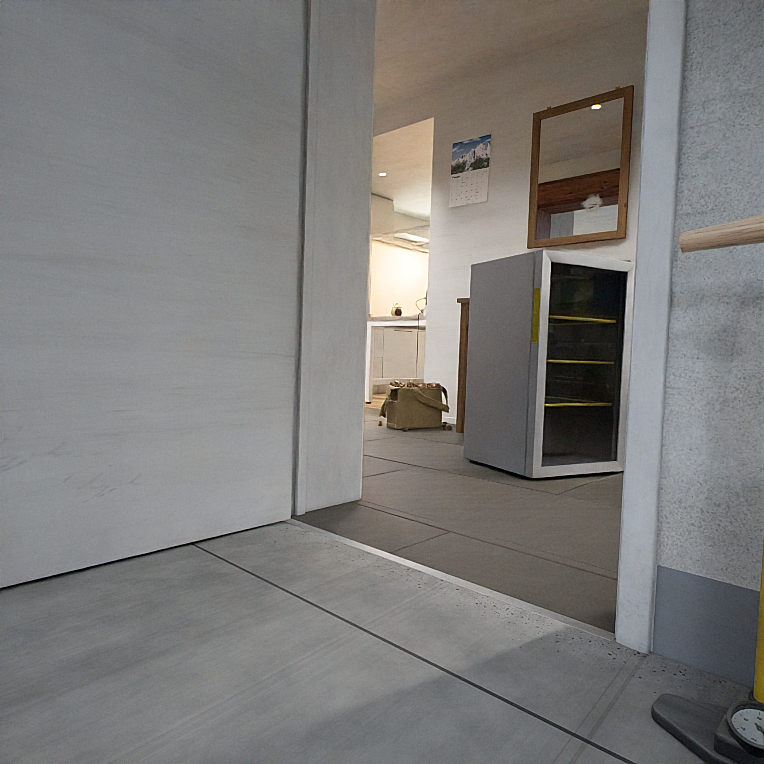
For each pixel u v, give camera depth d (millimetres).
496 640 913
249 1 1329
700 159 840
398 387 3434
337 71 1597
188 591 1057
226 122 1304
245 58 1330
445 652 871
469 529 1500
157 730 672
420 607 1024
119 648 851
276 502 1470
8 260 1006
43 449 1064
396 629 939
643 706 751
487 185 3619
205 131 1267
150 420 1212
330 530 1450
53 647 847
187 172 1241
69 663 806
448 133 3832
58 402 1078
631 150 3022
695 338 847
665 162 860
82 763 615
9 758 619
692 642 854
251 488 1411
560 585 1148
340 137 1619
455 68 3614
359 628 938
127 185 1149
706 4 832
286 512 1496
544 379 2090
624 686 796
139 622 933
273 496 1462
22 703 714
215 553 1258
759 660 670
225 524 1362
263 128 1377
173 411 1249
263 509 1442
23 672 780
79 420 1107
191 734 667
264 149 1383
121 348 1159
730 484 819
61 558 1098
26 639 867
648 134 878
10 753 626
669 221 857
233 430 1364
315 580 1128
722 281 823
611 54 3088
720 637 829
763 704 650
